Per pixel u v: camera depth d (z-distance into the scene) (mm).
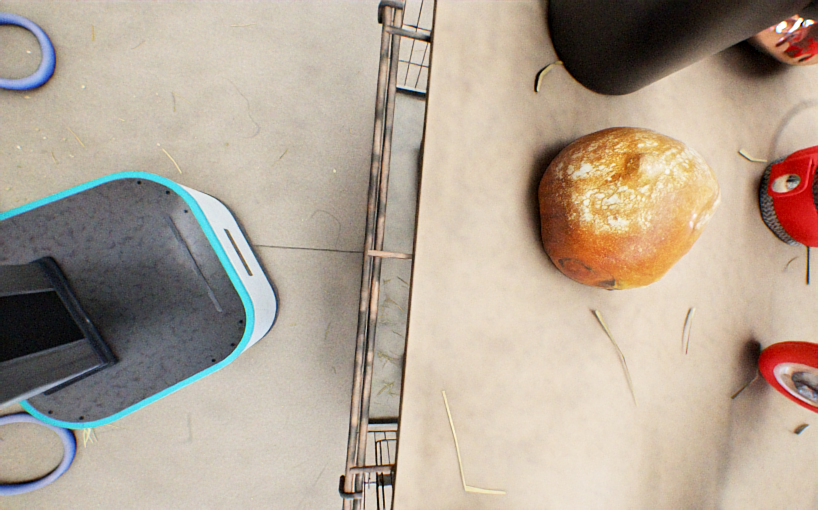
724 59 213
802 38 182
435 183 172
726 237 219
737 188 220
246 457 886
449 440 179
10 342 453
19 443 770
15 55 741
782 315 234
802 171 199
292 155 884
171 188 598
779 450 239
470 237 177
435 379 176
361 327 179
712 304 219
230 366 869
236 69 845
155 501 840
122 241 584
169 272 602
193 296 613
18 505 774
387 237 936
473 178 176
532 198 185
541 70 183
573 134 189
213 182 843
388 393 955
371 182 177
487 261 180
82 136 775
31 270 527
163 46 806
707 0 116
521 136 182
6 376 431
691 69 207
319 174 902
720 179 216
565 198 154
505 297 183
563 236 160
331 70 899
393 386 957
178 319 609
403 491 174
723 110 215
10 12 736
